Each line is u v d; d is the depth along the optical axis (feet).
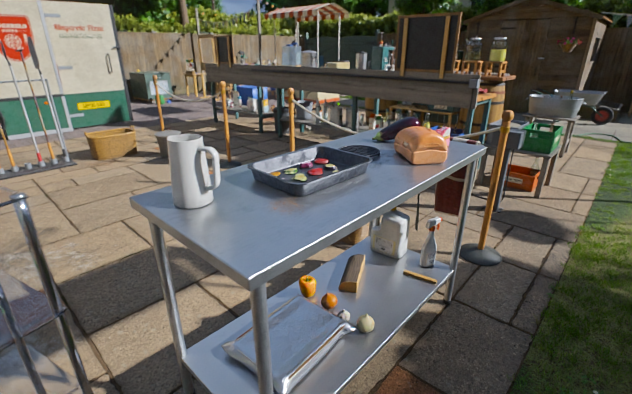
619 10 38.359
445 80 11.448
